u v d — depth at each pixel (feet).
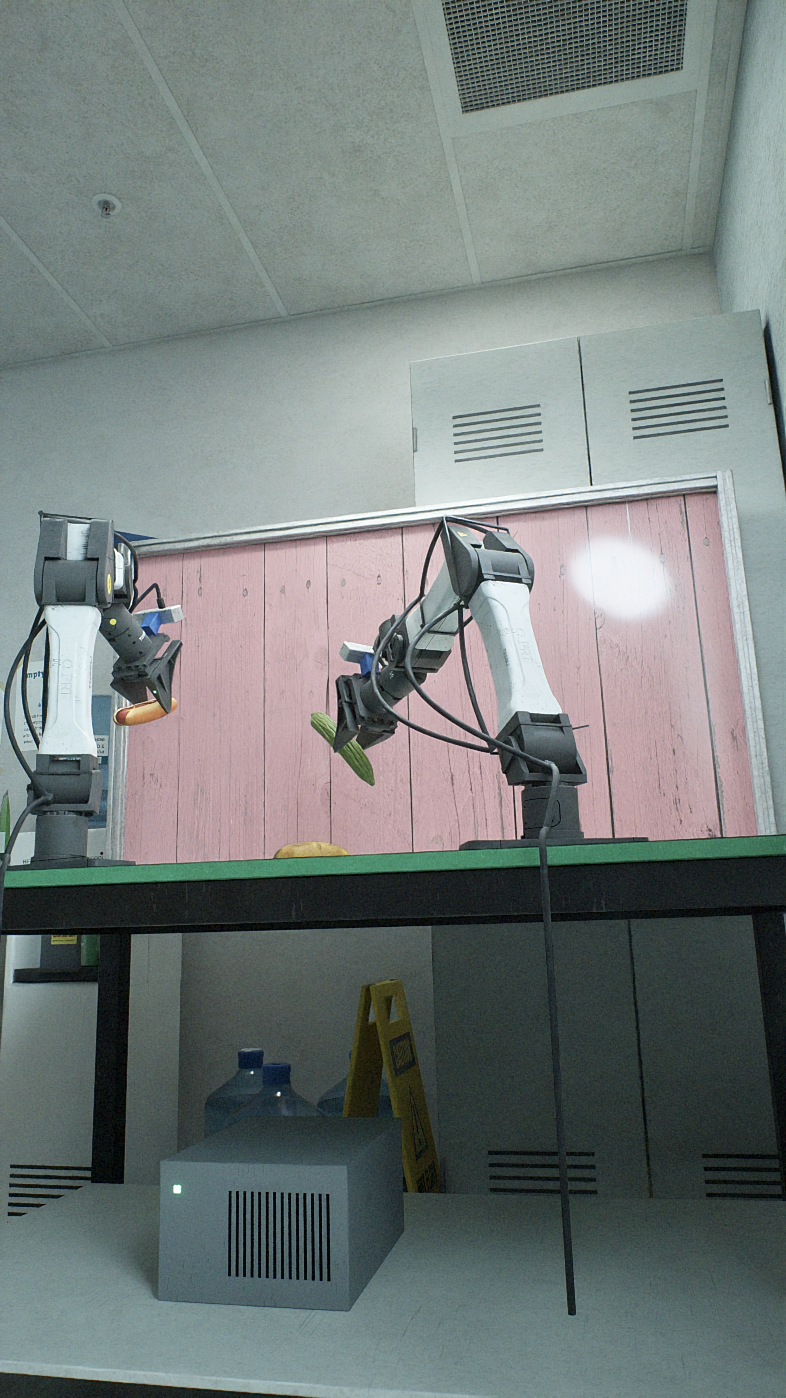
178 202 8.457
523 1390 3.141
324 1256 3.924
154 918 3.561
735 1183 5.728
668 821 6.001
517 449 7.128
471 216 8.726
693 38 6.990
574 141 7.916
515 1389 3.150
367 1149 4.325
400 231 8.891
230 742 6.764
